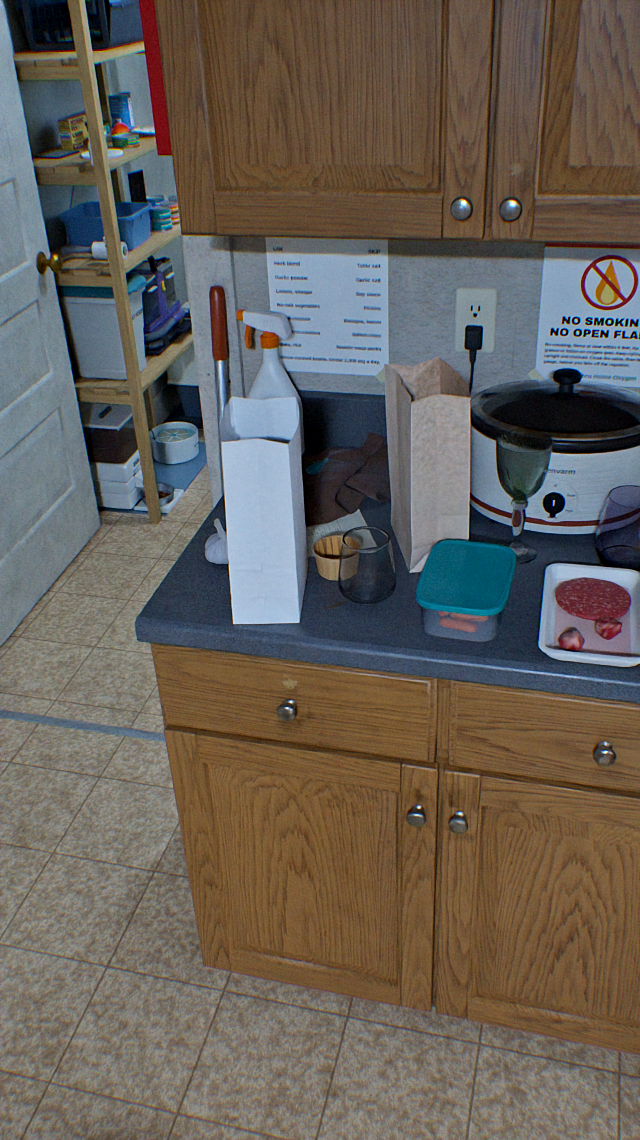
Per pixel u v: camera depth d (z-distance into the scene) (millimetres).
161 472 3873
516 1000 1705
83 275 3091
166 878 2195
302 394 1854
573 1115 1720
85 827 2333
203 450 4023
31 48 3083
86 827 2333
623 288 1624
